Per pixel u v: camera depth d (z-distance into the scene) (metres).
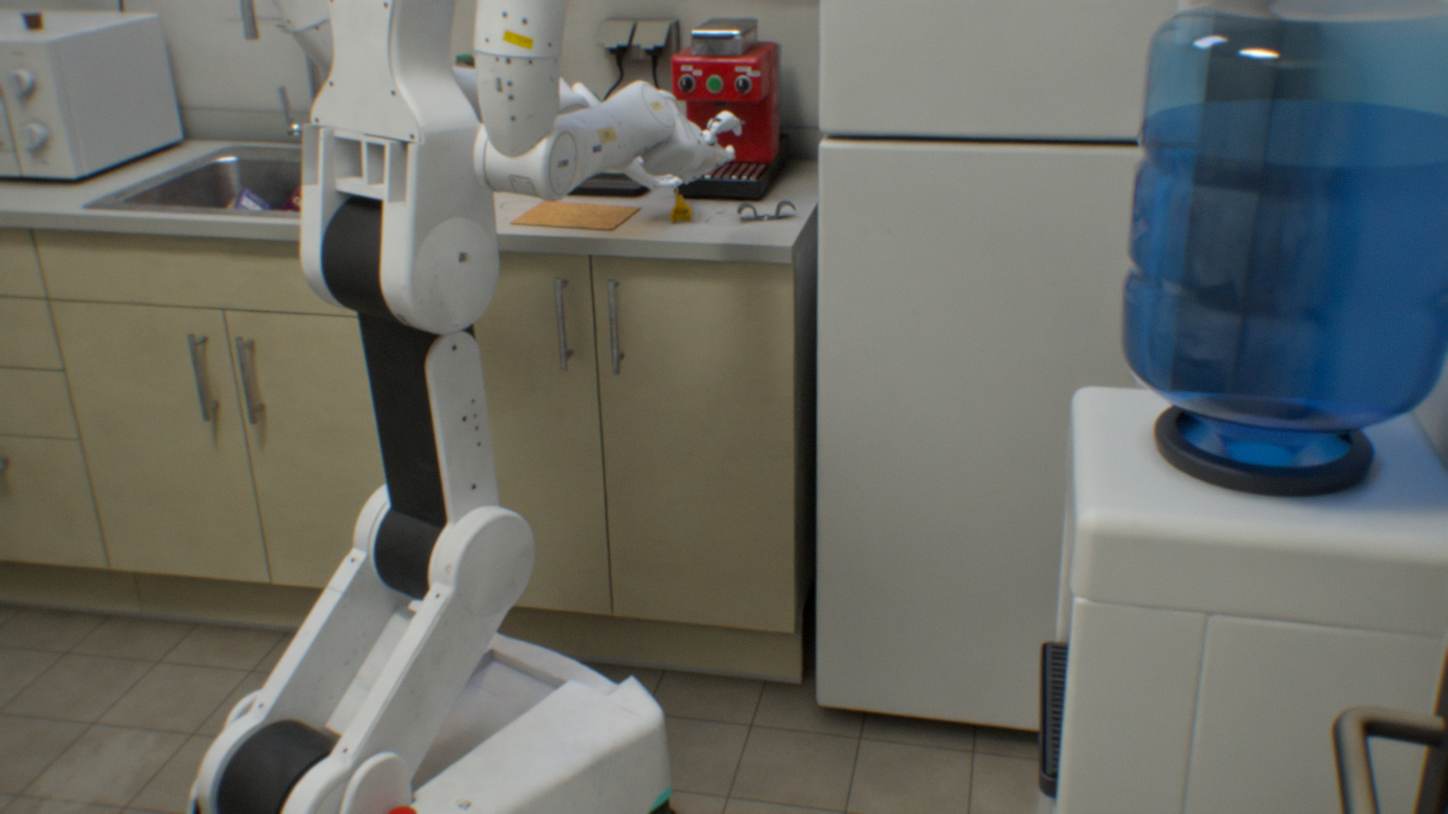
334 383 2.520
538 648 2.193
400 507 1.857
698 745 2.477
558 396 2.433
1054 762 1.355
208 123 2.985
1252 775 1.248
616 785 1.899
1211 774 1.256
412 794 1.792
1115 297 2.093
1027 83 1.996
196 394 2.593
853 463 2.296
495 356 2.428
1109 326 2.112
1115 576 1.199
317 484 2.617
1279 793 1.249
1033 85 1.996
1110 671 1.237
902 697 2.457
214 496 2.679
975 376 2.190
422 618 1.782
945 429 2.236
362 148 1.643
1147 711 1.245
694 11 2.685
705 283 2.289
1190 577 1.184
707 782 2.383
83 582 2.920
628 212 2.392
